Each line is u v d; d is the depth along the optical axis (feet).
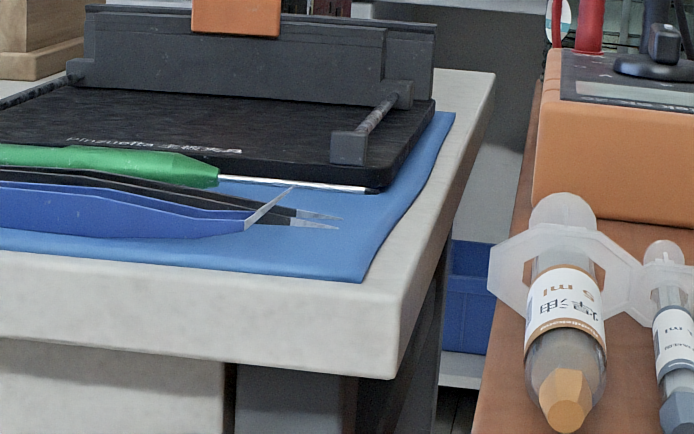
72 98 1.608
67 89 1.674
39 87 1.538
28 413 1.202
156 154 1.247
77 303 1.063
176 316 1.050
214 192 1.177
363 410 1.706
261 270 1.046
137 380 1.170
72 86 1.699
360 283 1.035
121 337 1.066
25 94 1.496
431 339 2.335
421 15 7.470
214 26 1.616
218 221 1.072
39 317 1.074
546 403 0.749
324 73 1.618
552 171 1.274
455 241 7.415
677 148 1.241
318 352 1.037
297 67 1.622
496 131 7.609
